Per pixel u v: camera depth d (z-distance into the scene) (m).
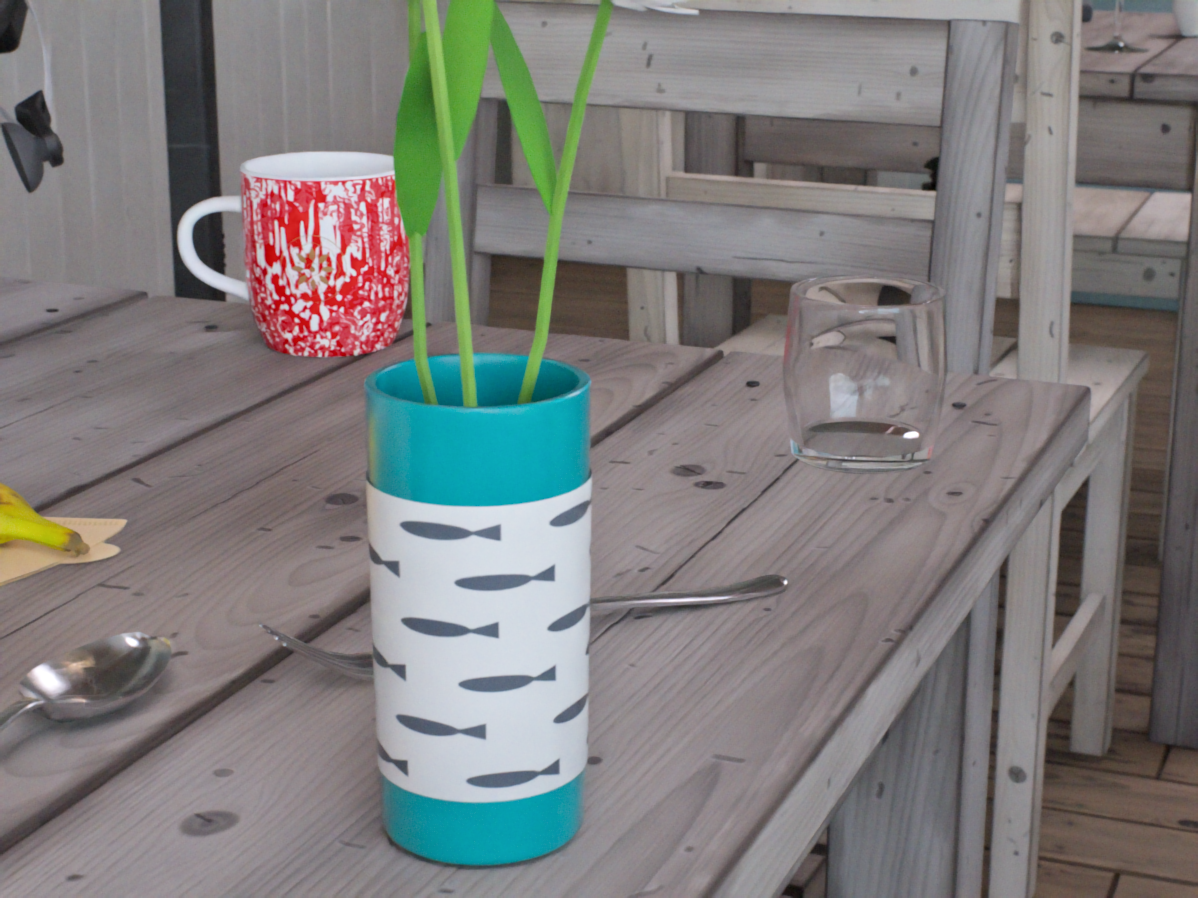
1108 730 2.460
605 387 1.042
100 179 3.837
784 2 1.945
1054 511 2.010
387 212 1.083
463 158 1.583
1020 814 2.095
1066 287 1.941
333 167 1.142
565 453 0.547
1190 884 2.175
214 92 1.896
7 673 0.699
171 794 0.614
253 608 0.756
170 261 4.079
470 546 0.542
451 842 0.568
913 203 1.969
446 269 1.601
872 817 1.047
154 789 0.617
